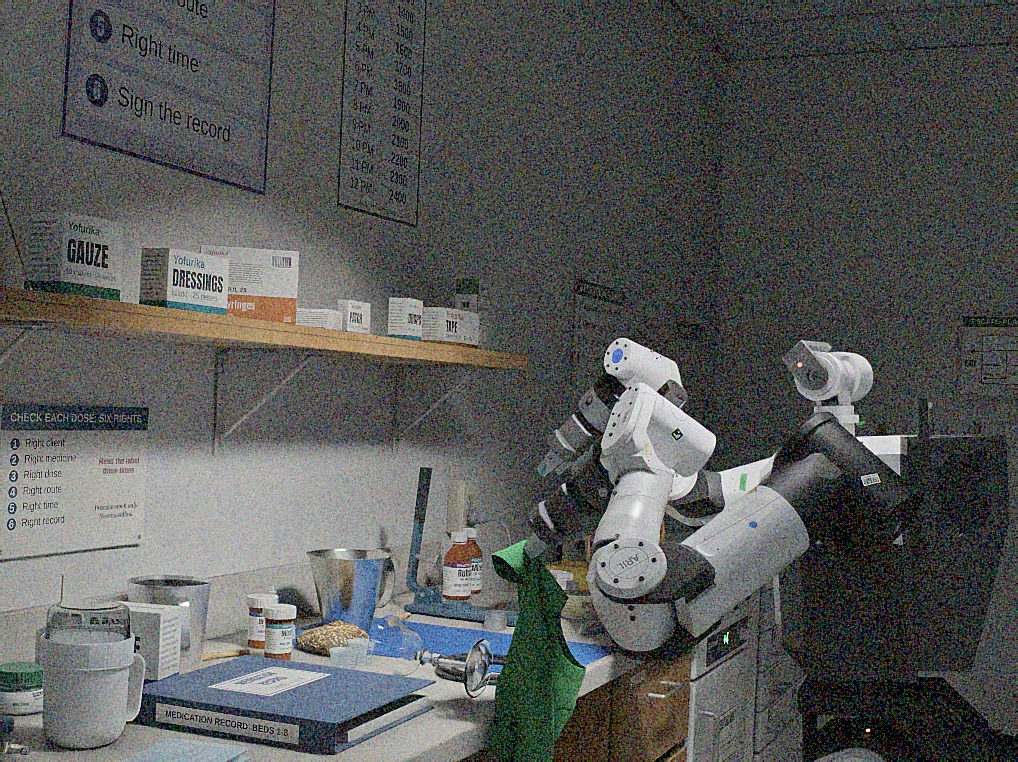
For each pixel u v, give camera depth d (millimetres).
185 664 1830
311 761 1433
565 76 3499
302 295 2363
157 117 1976
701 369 4841
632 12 3986
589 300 3707
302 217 2354
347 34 2470
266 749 1473
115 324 1567
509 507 3255
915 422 4702
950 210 4674
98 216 1867
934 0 4180
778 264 4924
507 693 1700
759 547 1380
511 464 3257
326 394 2450
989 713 4567
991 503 1529
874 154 4790
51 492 1791
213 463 2138
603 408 2161
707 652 2728
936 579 1546
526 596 1691
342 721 1475
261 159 2229
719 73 4935
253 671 1713
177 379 2045
